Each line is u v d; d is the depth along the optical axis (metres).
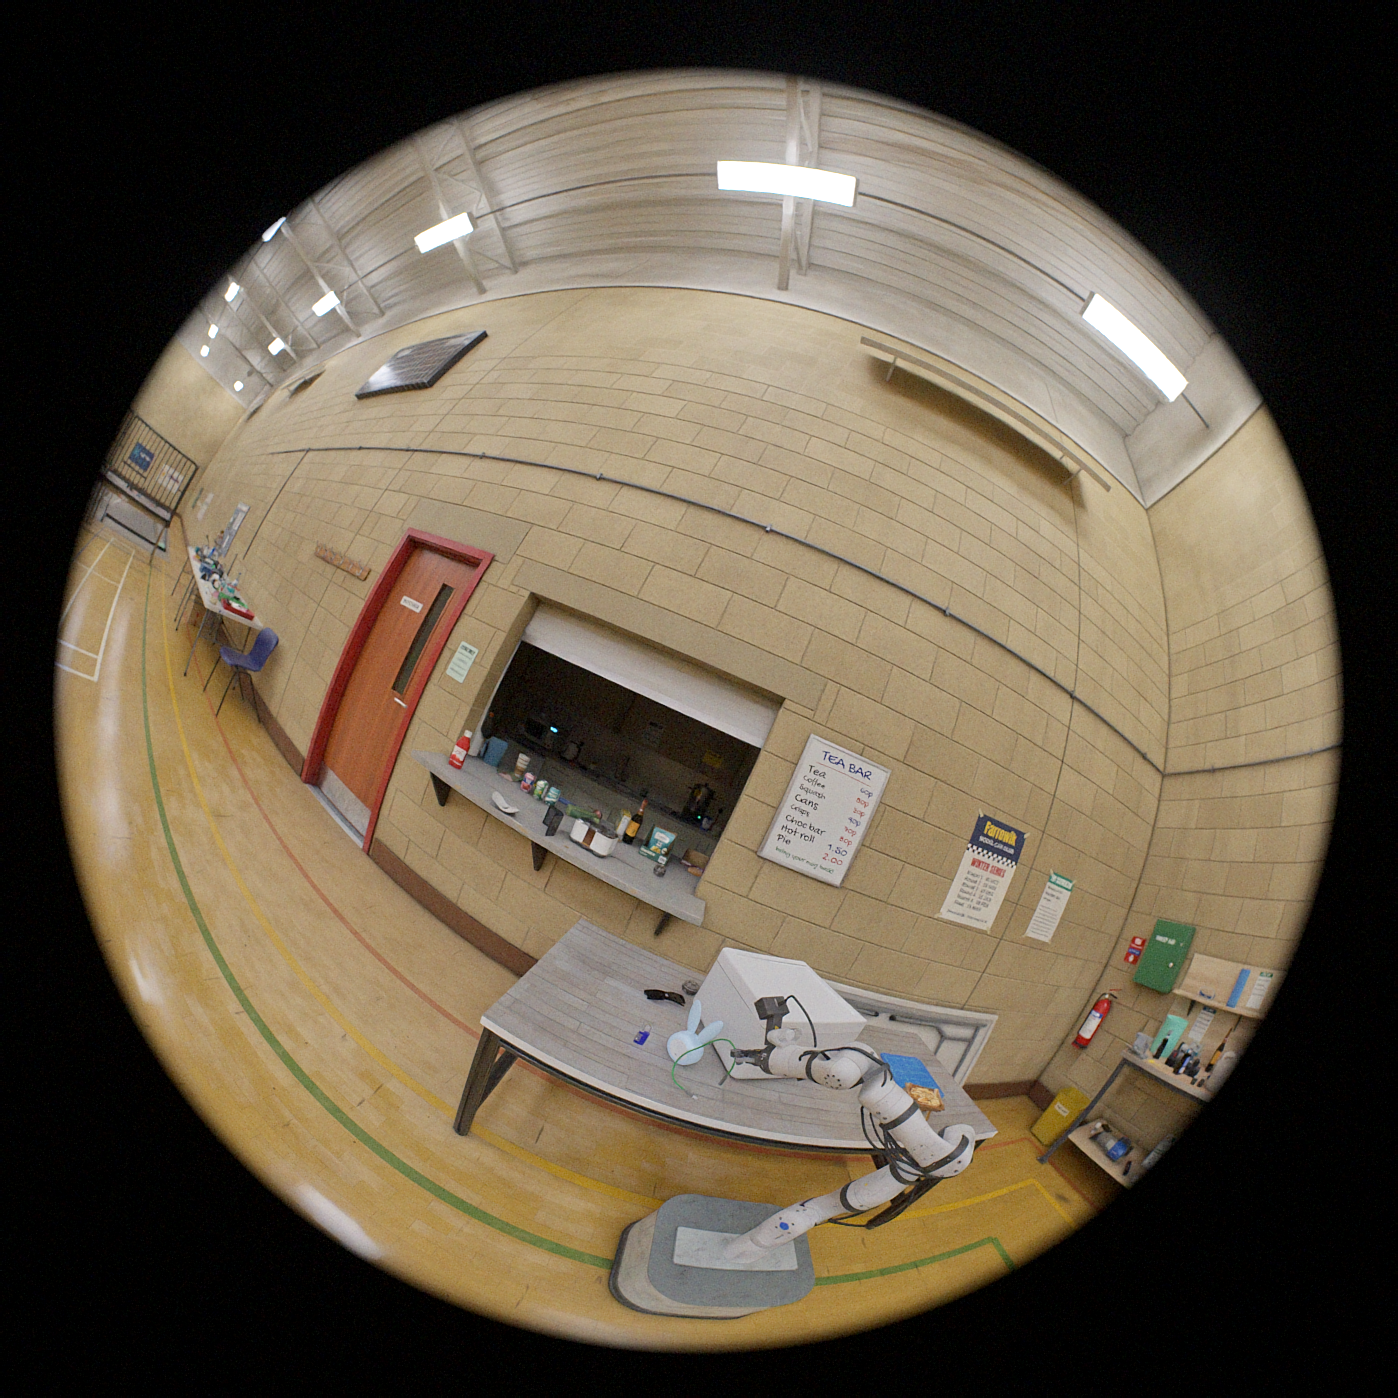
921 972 1.610
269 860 1.101
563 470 2.204
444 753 1.935
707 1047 0.907
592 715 4.405
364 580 2.178
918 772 1.795
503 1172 0.507
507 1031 0.654
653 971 1.268
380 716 2.095
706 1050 0.890
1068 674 1.818
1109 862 1.584
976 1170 0.622
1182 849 1.172
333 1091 0.408
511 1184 0.469
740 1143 0.997
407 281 3.056
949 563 1.969
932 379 2.276
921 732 1.826
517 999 0.789
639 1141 0.892
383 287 2.973
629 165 1.283
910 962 1.627
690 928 1.732
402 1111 0.534
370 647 2.186
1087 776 1.705
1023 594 1.917
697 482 2.122
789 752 1.847
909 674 1.876
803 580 1.988
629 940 1.735
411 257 2.396
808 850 1.754
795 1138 0.569
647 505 2.110
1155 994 0.792
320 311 2.278
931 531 2.007
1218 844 0.813
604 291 2.756
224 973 0.399
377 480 2.387
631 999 1.032
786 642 1.934
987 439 2.142
